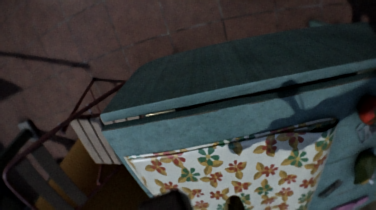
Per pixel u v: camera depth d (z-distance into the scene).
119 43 0.967
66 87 1.145
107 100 1.182
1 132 1.567
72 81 1.116
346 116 0.276
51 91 1.172
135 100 0.344
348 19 0.771
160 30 0.920
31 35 0.934
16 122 1.416
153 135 0.322
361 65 0.243
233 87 0.288
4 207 2.467
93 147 0.788
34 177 0.484
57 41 0.962
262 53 0.382
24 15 0.854
